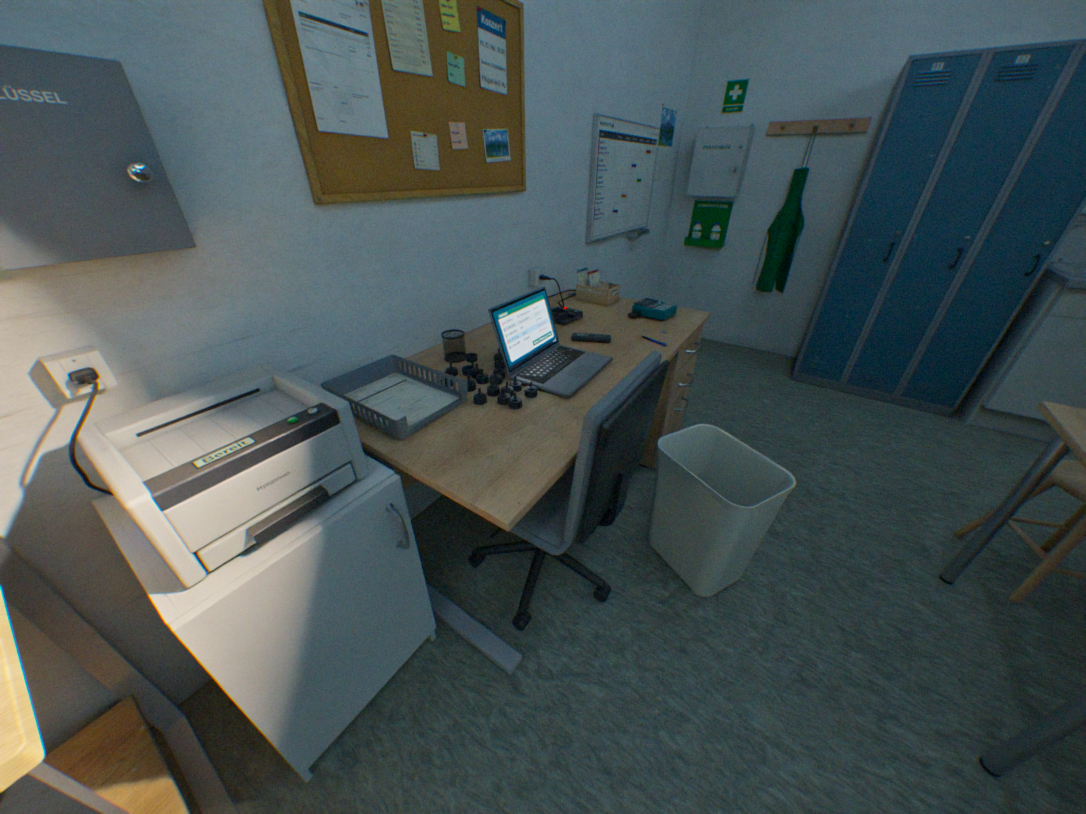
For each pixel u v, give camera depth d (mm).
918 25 2164
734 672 1195
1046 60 1707
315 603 812
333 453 803
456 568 1510
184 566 633
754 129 2759
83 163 642
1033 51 1716
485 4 1265
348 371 1259
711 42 2694
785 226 2804
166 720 1036
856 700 1129
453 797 953
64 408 765
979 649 1247
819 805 939
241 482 670
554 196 1899
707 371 2996
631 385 949
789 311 3111
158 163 714
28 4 604
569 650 1251
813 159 2652
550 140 1752
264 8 834
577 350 1448
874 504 1799
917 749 1030
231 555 689
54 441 767
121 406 834
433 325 1501
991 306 2125
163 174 723
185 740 1023
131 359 826
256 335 1010
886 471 1998
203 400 807
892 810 930
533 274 1891
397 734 1061
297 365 1120
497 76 1389
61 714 897
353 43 986
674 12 2357
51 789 387
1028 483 1201
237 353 987
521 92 1503
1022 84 1769
